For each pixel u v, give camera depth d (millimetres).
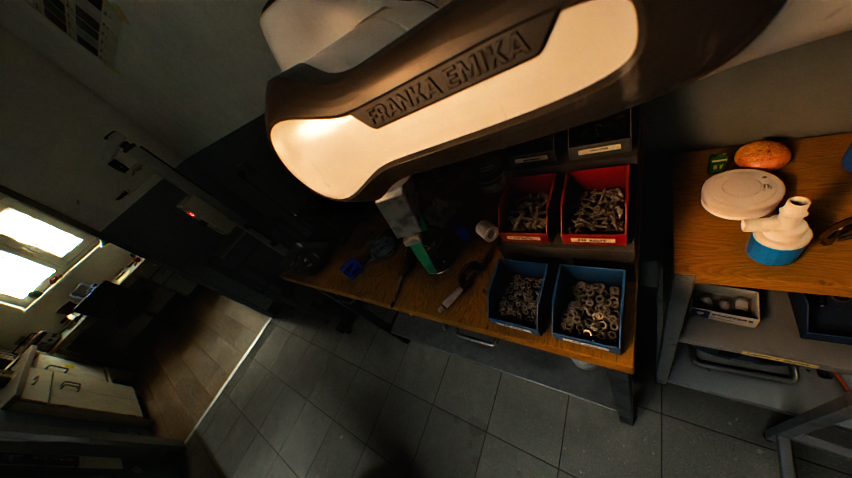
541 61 97
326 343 2033
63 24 1222
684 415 960
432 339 1392
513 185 618
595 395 951
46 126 1576
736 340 650
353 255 959
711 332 680
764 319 649
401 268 756
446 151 139
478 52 100
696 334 691
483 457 1164
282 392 1950
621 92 96
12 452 1468
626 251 451
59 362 2735
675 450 922
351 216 1088
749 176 519
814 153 521
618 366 432
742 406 910
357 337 1920
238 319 2883
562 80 99
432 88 116
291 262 1123
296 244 1150
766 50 96
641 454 953
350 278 867
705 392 937
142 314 3861
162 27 1009
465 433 1250
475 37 97
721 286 688
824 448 717
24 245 3162
